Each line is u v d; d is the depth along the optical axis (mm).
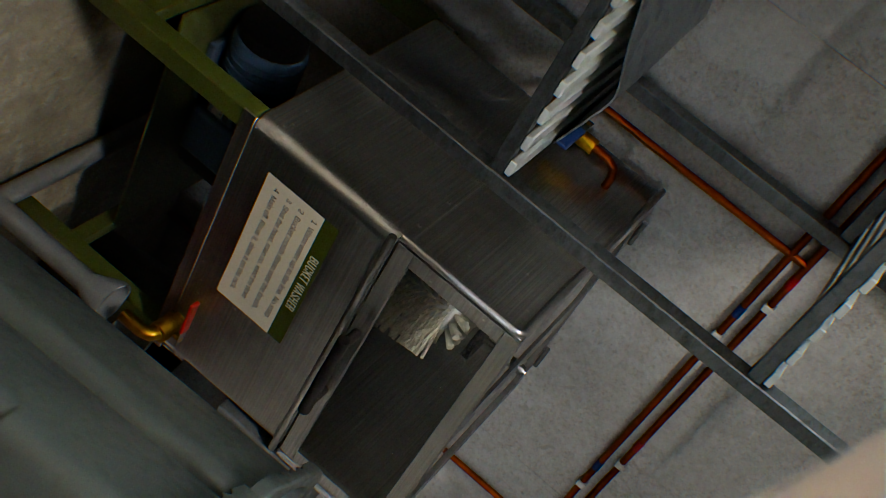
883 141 2027
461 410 1958
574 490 2724
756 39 2060
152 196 2454
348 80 2066
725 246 2268
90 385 1388
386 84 1831
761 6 2031
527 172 2109
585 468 2704
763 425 2405
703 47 2115
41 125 2249
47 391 1186
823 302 1621
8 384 1146
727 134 2164
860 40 1974
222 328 2181
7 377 1157
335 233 1927
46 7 2009
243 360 2191
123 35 2264
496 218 1991
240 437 1510
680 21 1829
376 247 1895
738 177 2124
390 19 2433
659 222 2318
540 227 1800
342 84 2052
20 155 2262
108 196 2682
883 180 2057
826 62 2017
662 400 2507
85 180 2541
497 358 1866
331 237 1935
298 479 1449
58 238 2316
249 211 2008
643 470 2619
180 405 1454
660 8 1729
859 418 2286
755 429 2419
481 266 1898
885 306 2158
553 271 1963
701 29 2102
